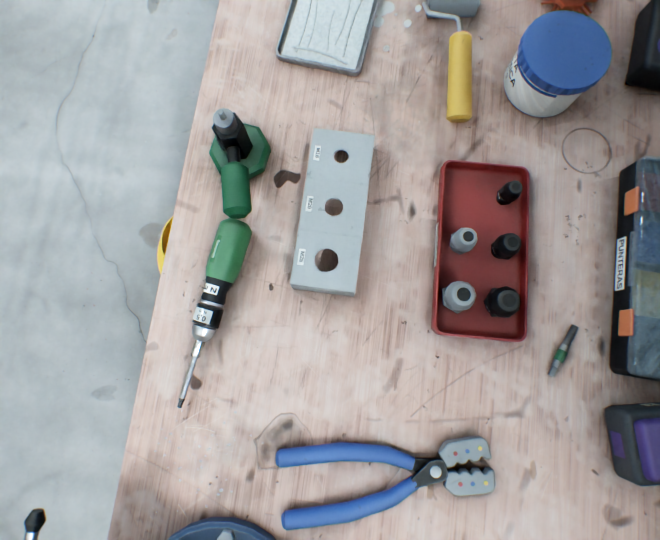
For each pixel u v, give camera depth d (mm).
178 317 503
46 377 1368
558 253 514
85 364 1374
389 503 449
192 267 514
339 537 459
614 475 469
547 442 476
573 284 507
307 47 559
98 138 1516
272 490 468
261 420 482
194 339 498
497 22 572
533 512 463
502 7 576
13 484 1310
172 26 1597
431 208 525
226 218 525
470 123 545
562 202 526
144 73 1562
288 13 563
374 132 544
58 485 1309
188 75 1559
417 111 549
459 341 496
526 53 483
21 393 1359
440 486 468
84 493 1304
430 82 556
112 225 1458
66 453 1326
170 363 494
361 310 503
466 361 492
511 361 492
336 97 553
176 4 1614
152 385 489
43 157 1505
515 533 459
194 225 523
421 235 519
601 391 485
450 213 520
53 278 1426
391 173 534
